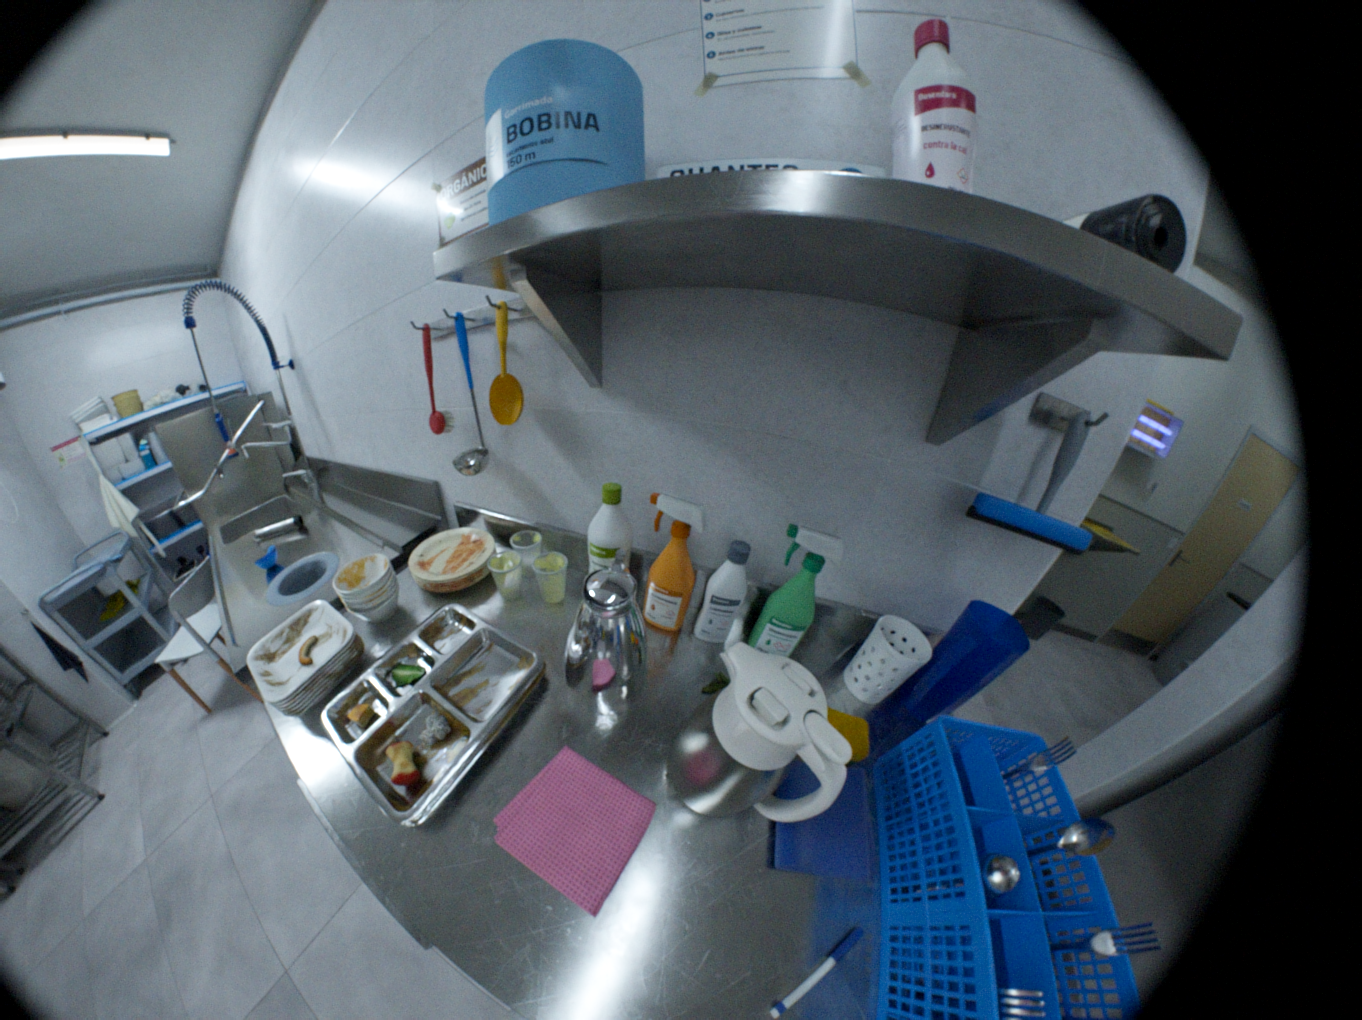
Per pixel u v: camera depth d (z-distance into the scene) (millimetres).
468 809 302
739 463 454
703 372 412
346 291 668
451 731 379
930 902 99
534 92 135
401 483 960
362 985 318
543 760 366
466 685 448
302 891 496
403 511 995
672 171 183
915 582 368
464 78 242
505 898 216
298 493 1335
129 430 1080
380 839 251
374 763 321
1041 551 214
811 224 126
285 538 932
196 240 828
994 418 210
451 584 643
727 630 506
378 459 1016
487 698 430
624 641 364
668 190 146
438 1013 305
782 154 195
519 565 608
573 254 243
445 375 656
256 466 1267
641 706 435
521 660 490
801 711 195
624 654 369
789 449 402
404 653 480
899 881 144
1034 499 204
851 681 399
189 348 1337
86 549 774
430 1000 331
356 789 299
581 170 185
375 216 488
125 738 624
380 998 302
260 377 1495
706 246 203
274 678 366
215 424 998
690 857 249
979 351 167
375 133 350
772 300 311
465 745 340
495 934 182
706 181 132
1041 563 217
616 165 189
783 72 125
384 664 447
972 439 240
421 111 300
